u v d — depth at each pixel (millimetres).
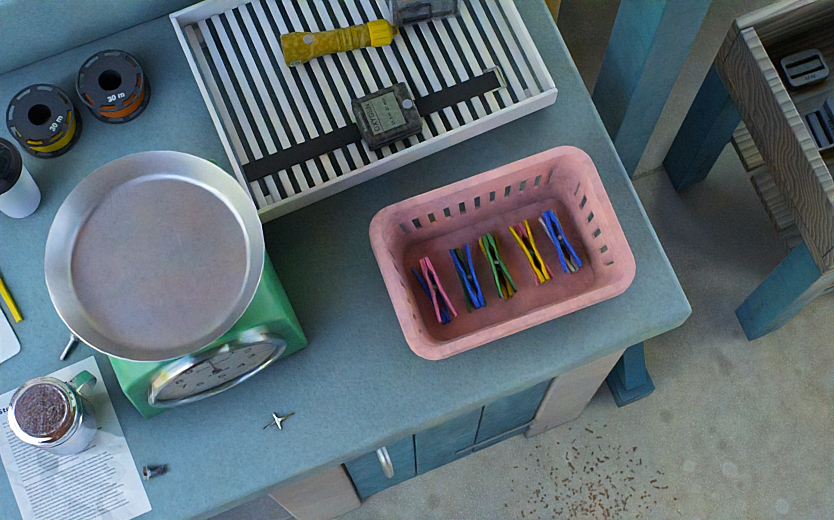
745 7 2405
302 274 1392
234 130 1416
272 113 1421
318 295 1385
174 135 1437
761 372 2213
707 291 2253
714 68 1908
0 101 1449
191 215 1191
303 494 1719
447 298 1359
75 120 1436
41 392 1260
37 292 1387
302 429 1345
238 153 1408
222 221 1189
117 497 1326
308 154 1405
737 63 1819
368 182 1421
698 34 2390
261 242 1159
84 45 1468
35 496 1326
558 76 1455
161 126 1440
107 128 1439
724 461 2171
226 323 1151
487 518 2145
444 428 1695
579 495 2156
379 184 1420
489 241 1376
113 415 1349
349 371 1362
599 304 1382
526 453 2175
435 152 1430
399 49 1443
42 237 1404
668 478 2163
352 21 1475
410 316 1304
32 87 1413
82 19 1412
